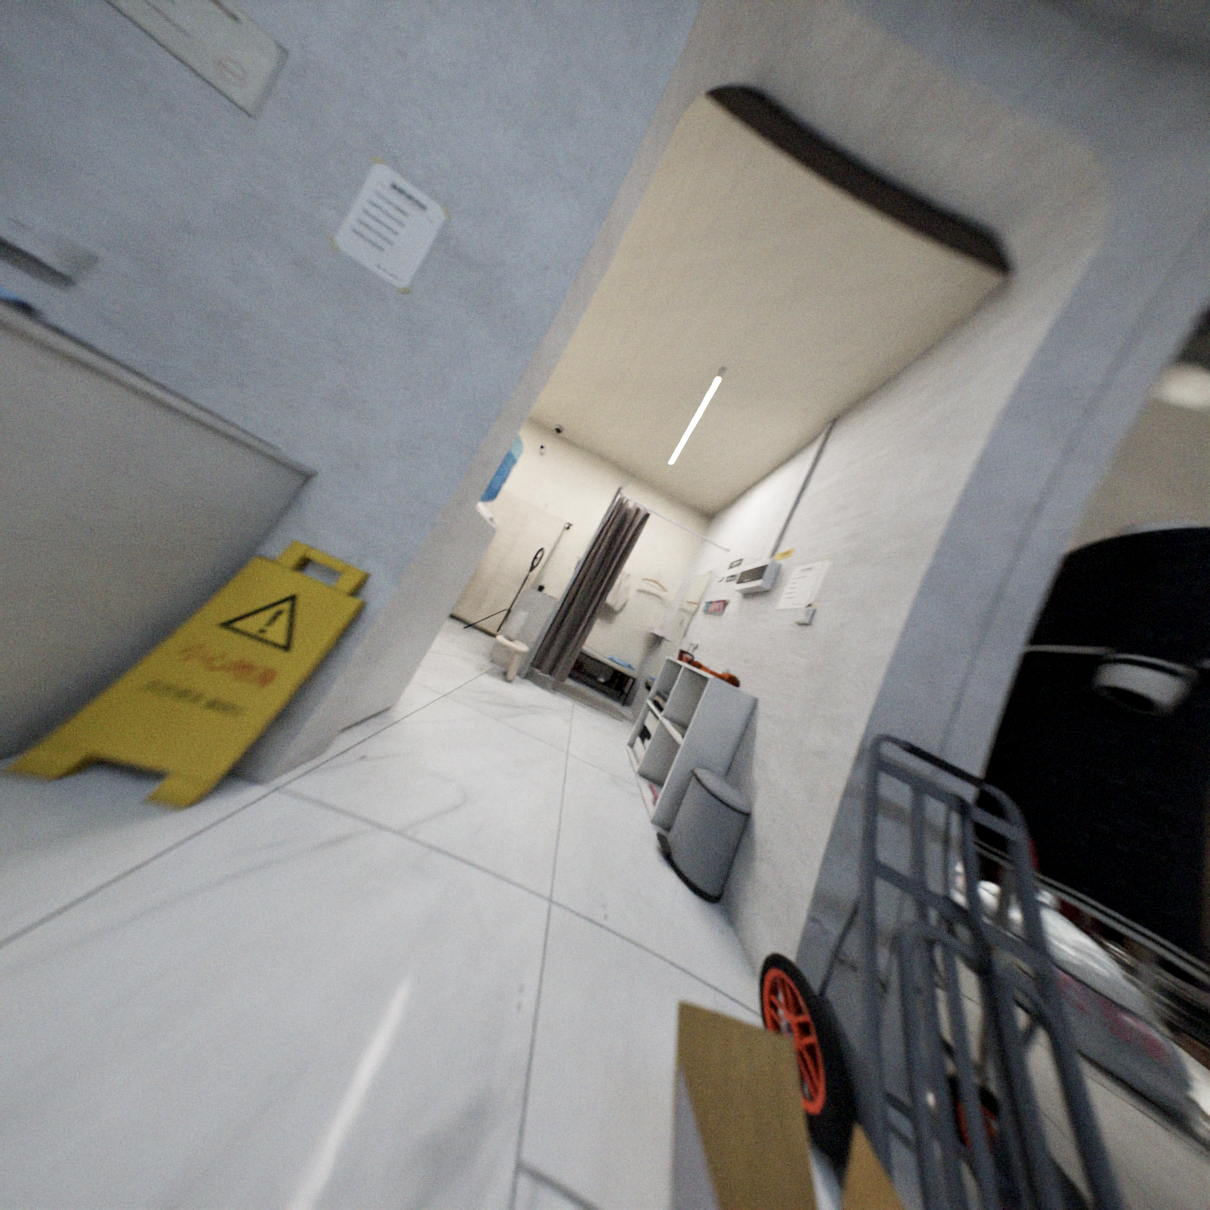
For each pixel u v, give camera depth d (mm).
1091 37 1136
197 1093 425
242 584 734
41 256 770
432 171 912
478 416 868
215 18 879
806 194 1355
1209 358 1270
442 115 927
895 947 860
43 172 817
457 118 931
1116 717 879
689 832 1134
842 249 1432
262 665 706
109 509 580
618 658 3683
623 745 2108
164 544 649
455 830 837
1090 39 1136
